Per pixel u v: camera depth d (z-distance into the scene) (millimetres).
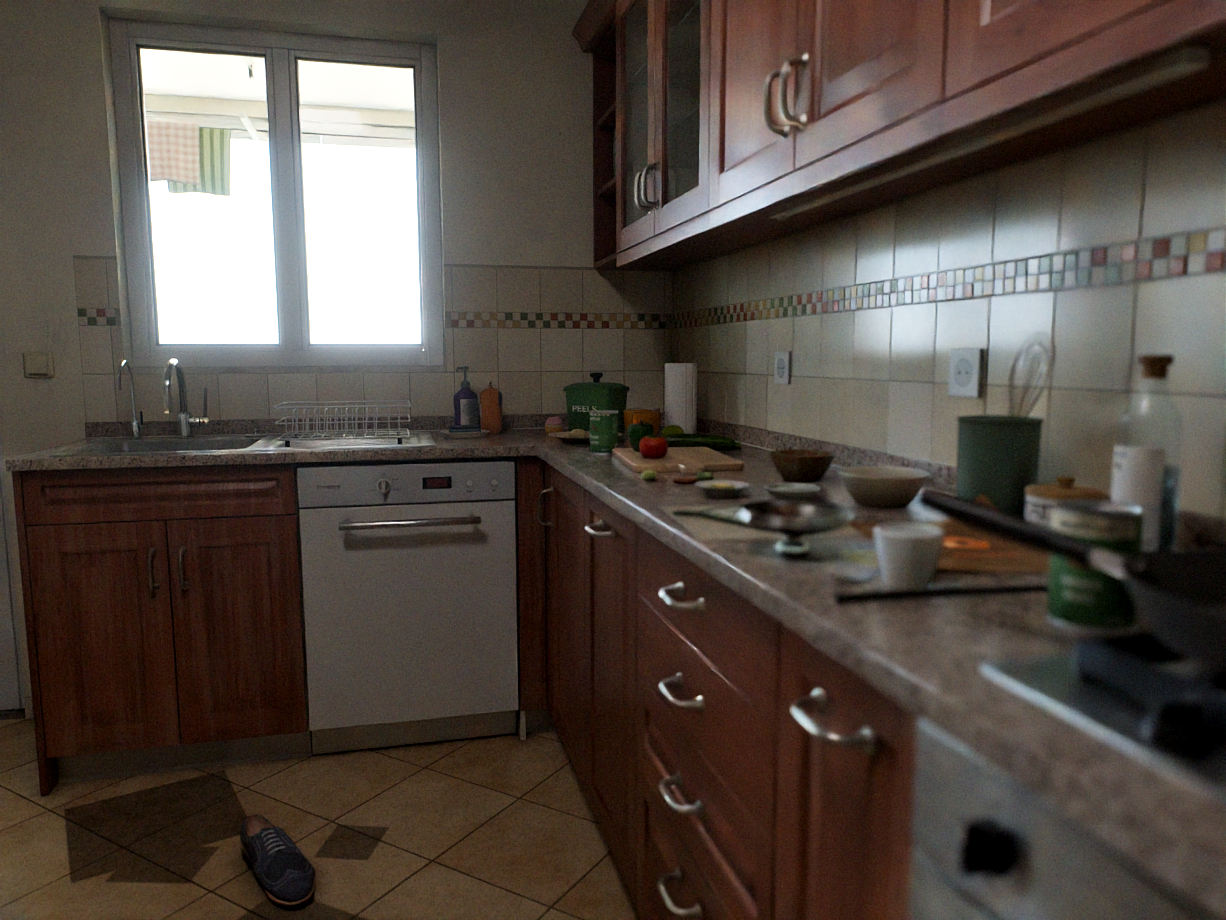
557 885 1905
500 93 2920
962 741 623
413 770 2437
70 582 2261
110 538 2265
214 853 2031
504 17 2894
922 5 1103
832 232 1994
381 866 1978
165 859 2007
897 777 762
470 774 2413
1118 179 1210
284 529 2367
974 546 1140
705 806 1264
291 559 2381
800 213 1902
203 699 2370
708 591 1214
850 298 1930
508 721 2656
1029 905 573
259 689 2403
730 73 1723
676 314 3102
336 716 2454
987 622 818
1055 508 810
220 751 2465
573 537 2145
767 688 1028
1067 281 1307
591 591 1971
